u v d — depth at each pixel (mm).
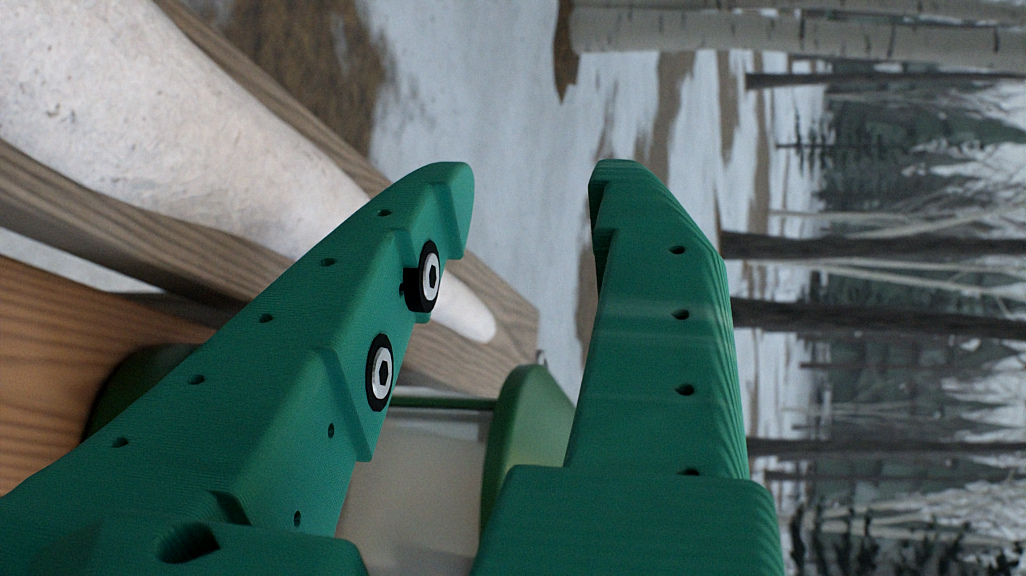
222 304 486
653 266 100
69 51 304
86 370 412
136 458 84
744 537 60
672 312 94
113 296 431
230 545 62
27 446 373
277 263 503
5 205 317
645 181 113
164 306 1097
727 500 63
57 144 323
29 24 283
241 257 467
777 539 60
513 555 60
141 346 452
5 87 287
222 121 401
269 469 85
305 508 93
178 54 370
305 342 96
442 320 754
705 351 90
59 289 394
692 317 93
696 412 84
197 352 96
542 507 64
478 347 858
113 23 324
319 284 103
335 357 95
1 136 304
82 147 332
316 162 503
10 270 364
